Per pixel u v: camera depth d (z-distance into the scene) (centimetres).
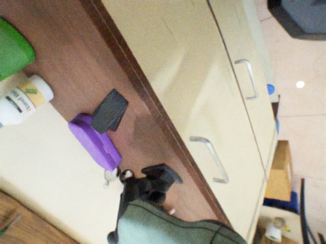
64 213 49.3
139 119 27.3
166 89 27.8
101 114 28.7
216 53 40.1
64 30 22.5
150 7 25.8
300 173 131.2
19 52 28.8
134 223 16.6
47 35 25.4
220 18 42.6
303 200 121.8
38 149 45.5
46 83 37.9
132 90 23.3
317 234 172.1
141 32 24.5
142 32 24.6
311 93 91.4
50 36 25.1
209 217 39.5
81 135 36.0
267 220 144.5
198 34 34.9
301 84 91.1
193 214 43.9
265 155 66.6
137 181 24.1
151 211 17.0
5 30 28.1
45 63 32.0
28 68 38.5
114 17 21.5
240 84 49.8
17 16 26.3
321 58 80.8
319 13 55.5
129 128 31.3
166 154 30.3
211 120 37.7
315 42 78.3
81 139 38.0
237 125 47.4
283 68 91.2
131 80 22.4
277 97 96.4
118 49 21.2
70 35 22.5
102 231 57.2
